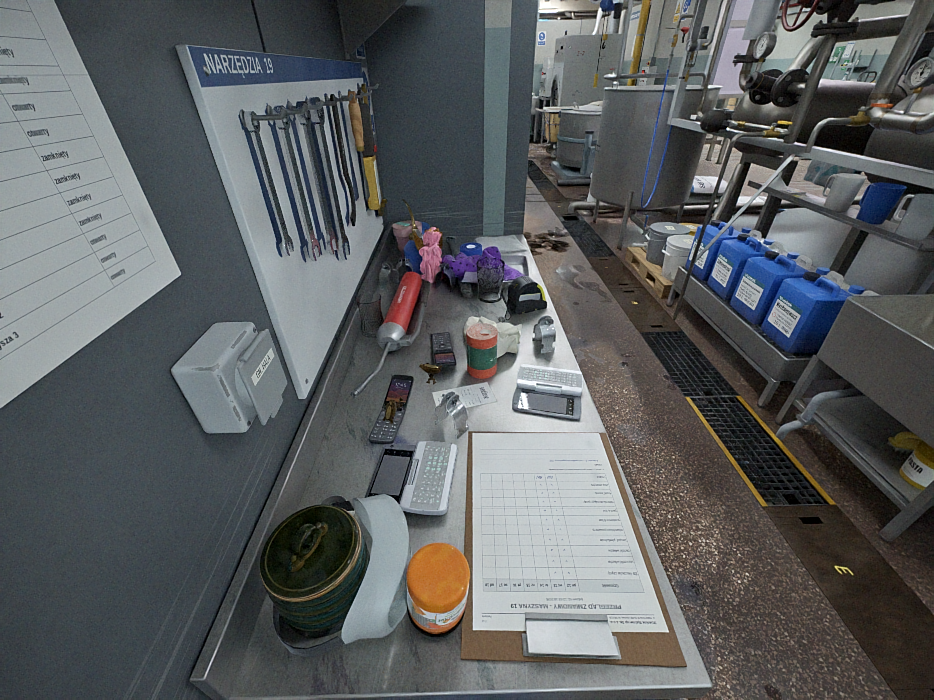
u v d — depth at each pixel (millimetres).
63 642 254
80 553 267
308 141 611
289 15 633
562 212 4755
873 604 1252
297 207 613
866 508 1521
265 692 395
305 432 600
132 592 307
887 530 1402
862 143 3104
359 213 994
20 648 230
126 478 305
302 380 613
